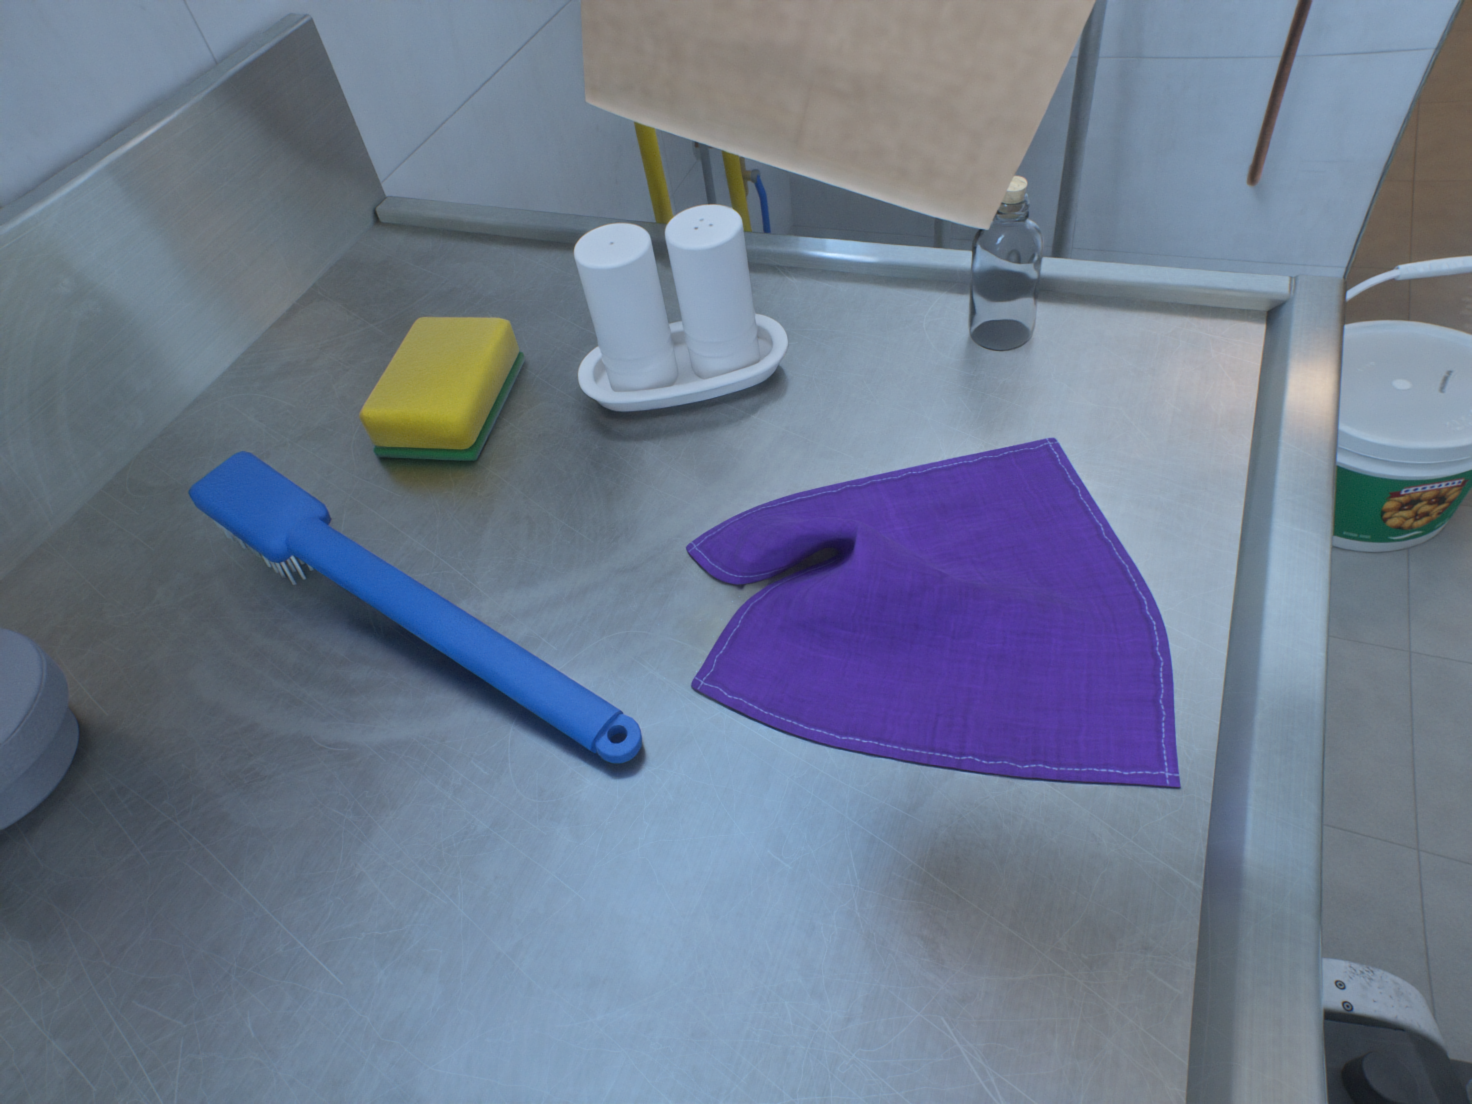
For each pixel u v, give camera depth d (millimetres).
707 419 650
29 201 624
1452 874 1297
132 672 575
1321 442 553
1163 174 1592
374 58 880
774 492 600
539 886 459
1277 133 1499
